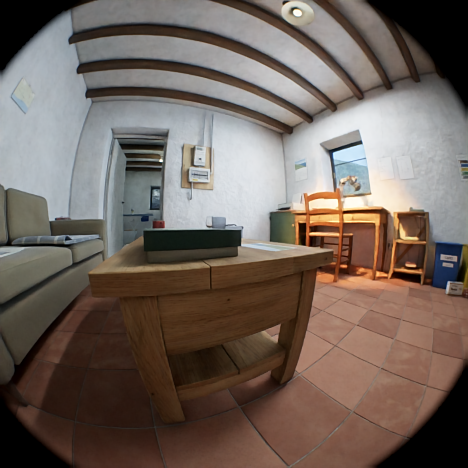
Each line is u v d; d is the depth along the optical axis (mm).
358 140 1752
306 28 543
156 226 932
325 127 2003
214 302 263
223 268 226
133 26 466
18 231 469
